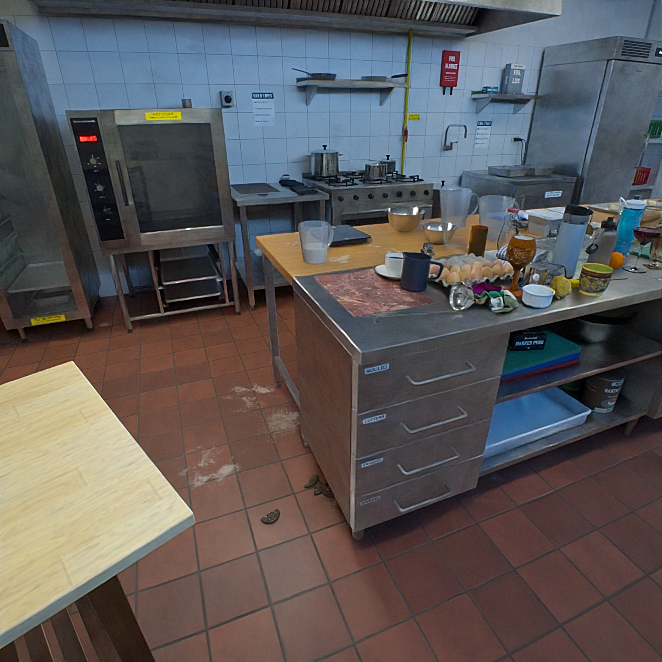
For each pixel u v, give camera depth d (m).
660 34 4.342
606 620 1.247
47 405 0.697
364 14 3.215
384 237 1.972
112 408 2.193
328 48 3.382
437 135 4.077
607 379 1.785
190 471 1.803
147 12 2.839
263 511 1.619
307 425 1.691
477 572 1.393
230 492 1.702
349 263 1.628
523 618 1.259
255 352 2.712
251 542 1.499
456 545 1.484
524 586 1.347
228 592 1.338
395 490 1.346
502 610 1.281
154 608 1.290
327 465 1.511
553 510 1.611
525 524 1.557
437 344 1.103
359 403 1.117
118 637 0.563
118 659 0.748
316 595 1.329
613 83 3.567
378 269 1.505
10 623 0.390
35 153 2.352
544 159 4.304
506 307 1.233
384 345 1.048
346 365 1.131
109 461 0.583
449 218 2.335
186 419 2.114
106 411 0.683
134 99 3.045
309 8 3.054
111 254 2.676
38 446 0.609
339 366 1.187
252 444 1.952
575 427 1.773
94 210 2.508
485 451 1.592
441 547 1.478
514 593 1.328
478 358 1.219
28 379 0.766
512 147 4.461
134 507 0.513
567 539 1.498
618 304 1.335
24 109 2.248
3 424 0.652
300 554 1.457
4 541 0.469
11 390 0.735
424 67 3.740
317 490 1.697
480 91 4.030
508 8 2.712
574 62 3.792
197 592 1.337
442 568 1.408
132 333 2.956
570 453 1.885
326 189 3.186
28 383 0.755
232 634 1.225
